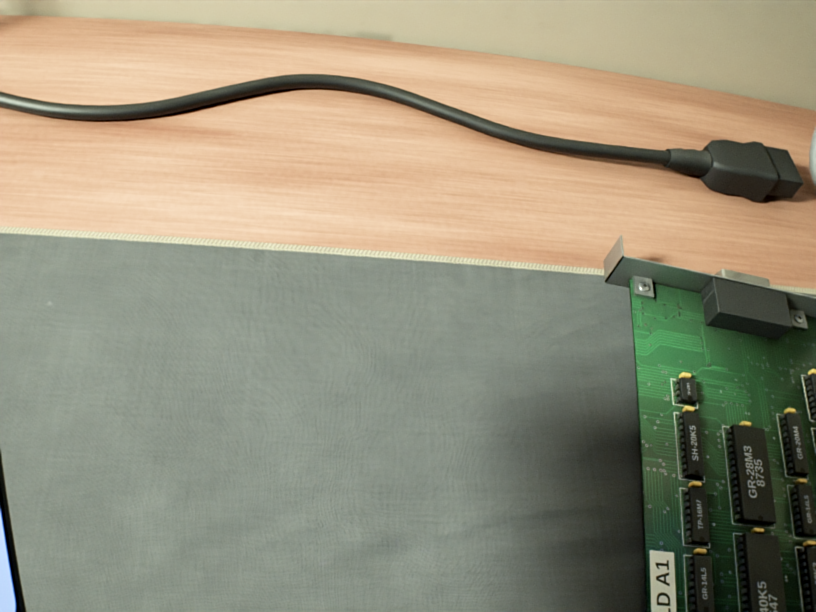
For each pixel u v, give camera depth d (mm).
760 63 379
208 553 207
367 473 230
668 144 354
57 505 206
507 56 371
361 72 343
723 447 251
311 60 343
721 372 268
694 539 226
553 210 312
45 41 323
